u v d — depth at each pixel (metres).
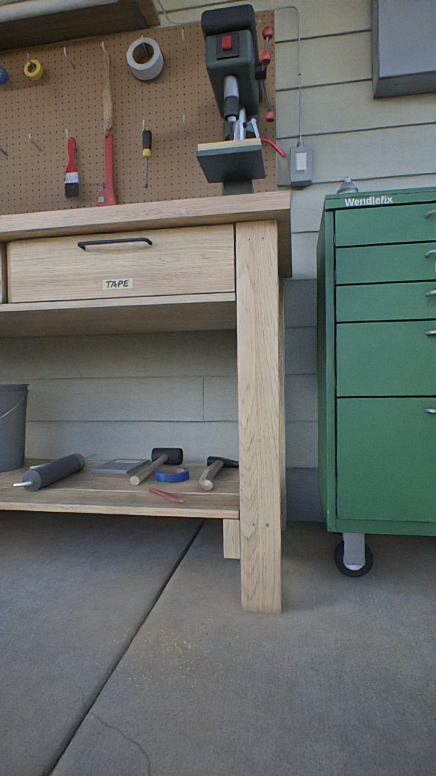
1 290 1.077
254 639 0.900
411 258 1.049
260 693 0.745
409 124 1.489
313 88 1.545
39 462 1.626
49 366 1.746
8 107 1.670
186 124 1.559
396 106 1.496
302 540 1.437
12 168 1.677
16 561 1.306
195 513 1.022
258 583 0.999
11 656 0.855
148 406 1.685
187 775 0.592
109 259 1.027
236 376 1.632
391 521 1.096
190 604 1.044
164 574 1.206
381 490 1.082
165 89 1.567
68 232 1.026
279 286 1.495
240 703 0.723
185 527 1.581
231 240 0.978
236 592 1.098
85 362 1.721
